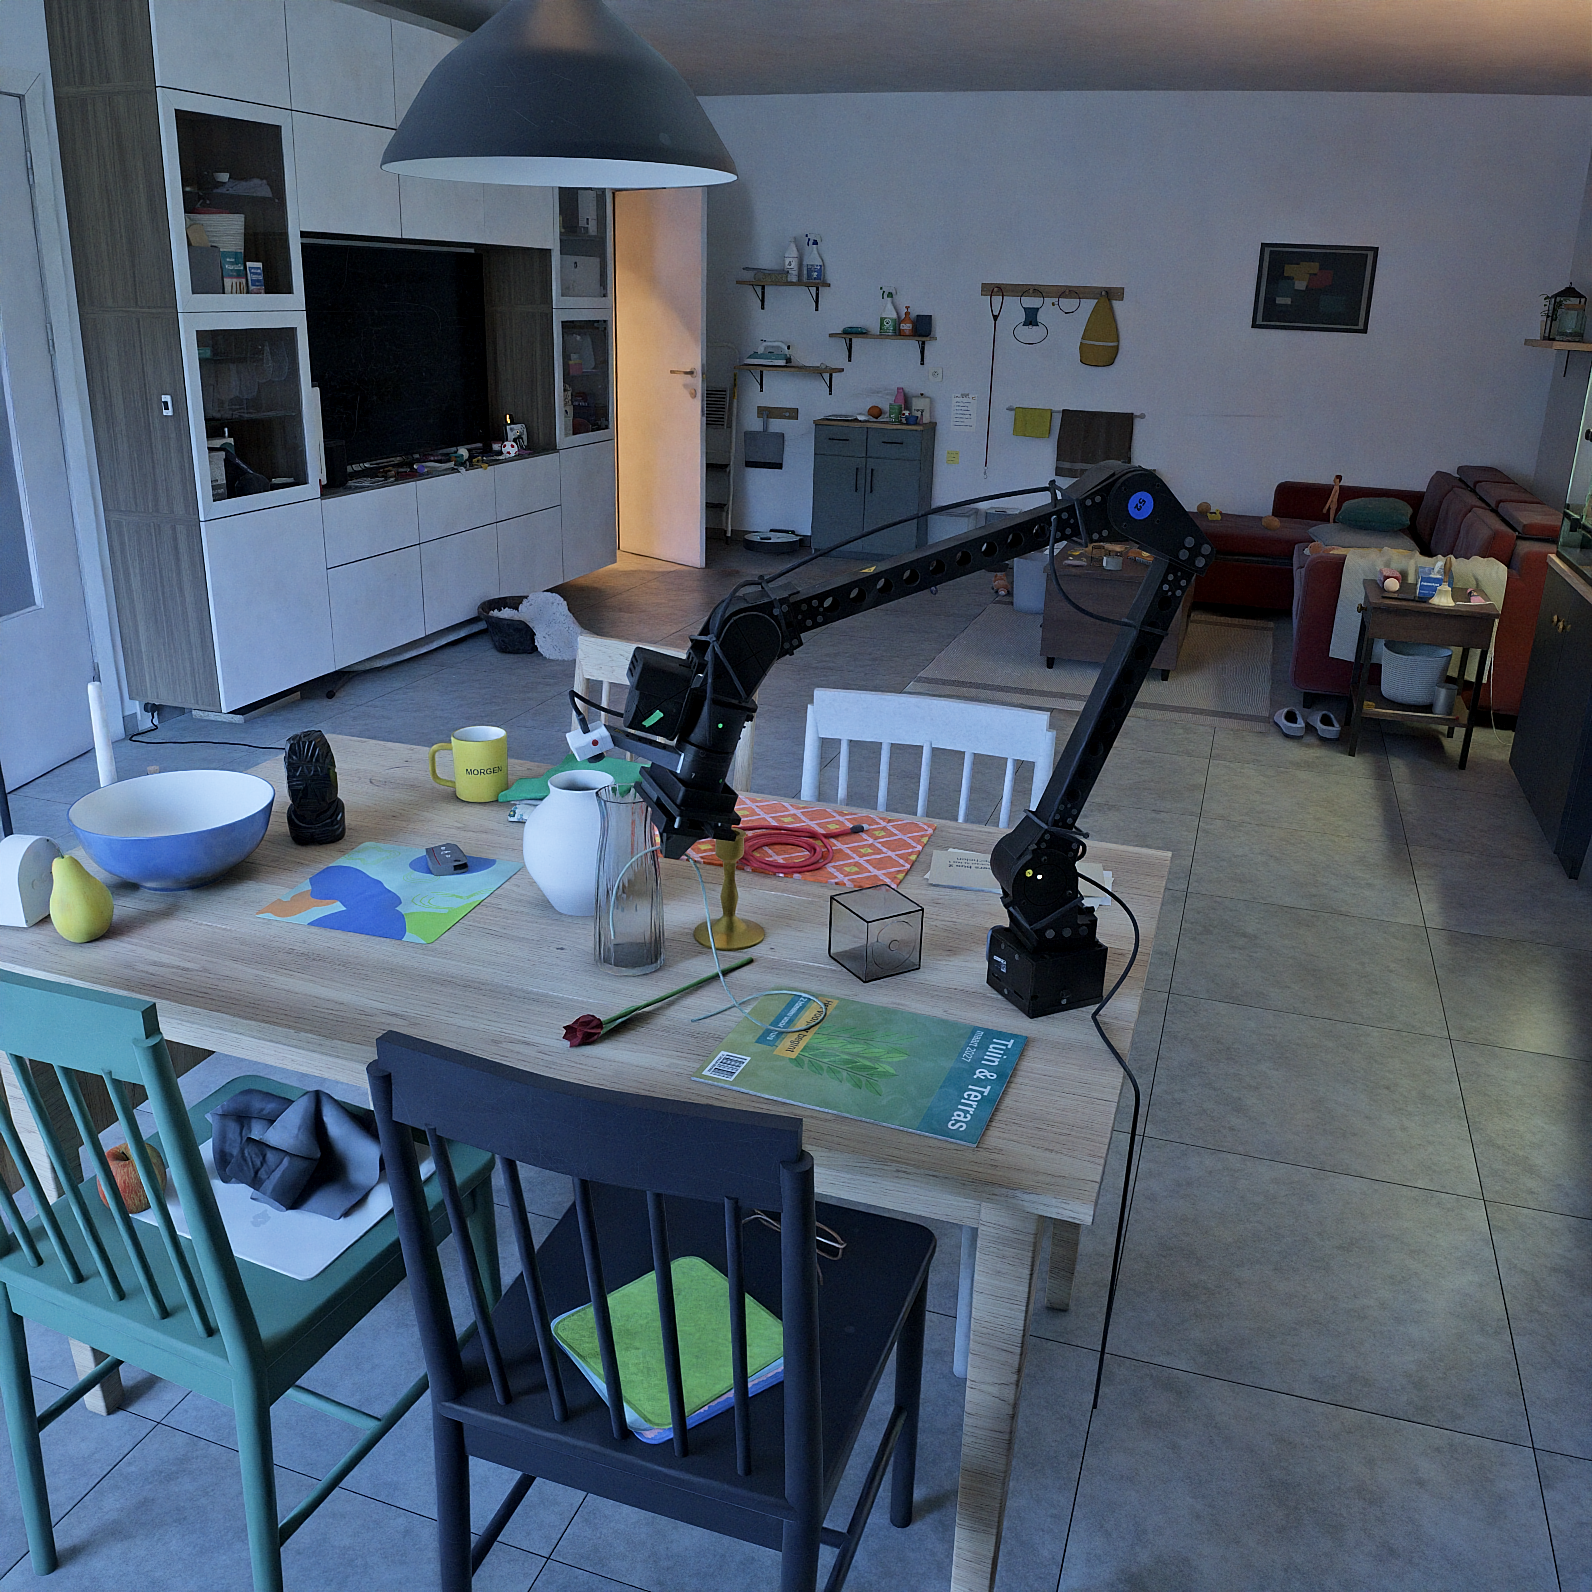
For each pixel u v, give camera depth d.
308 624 4.881
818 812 2.010
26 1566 1.607
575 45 1.303
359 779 2.105
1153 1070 2.789
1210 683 5.663
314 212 4.592
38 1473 1.562
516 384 6.418
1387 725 5.180
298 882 1.736
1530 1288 2.168
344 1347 1.989
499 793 2.030
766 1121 1.037
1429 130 6.749
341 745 2.258
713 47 6.281
